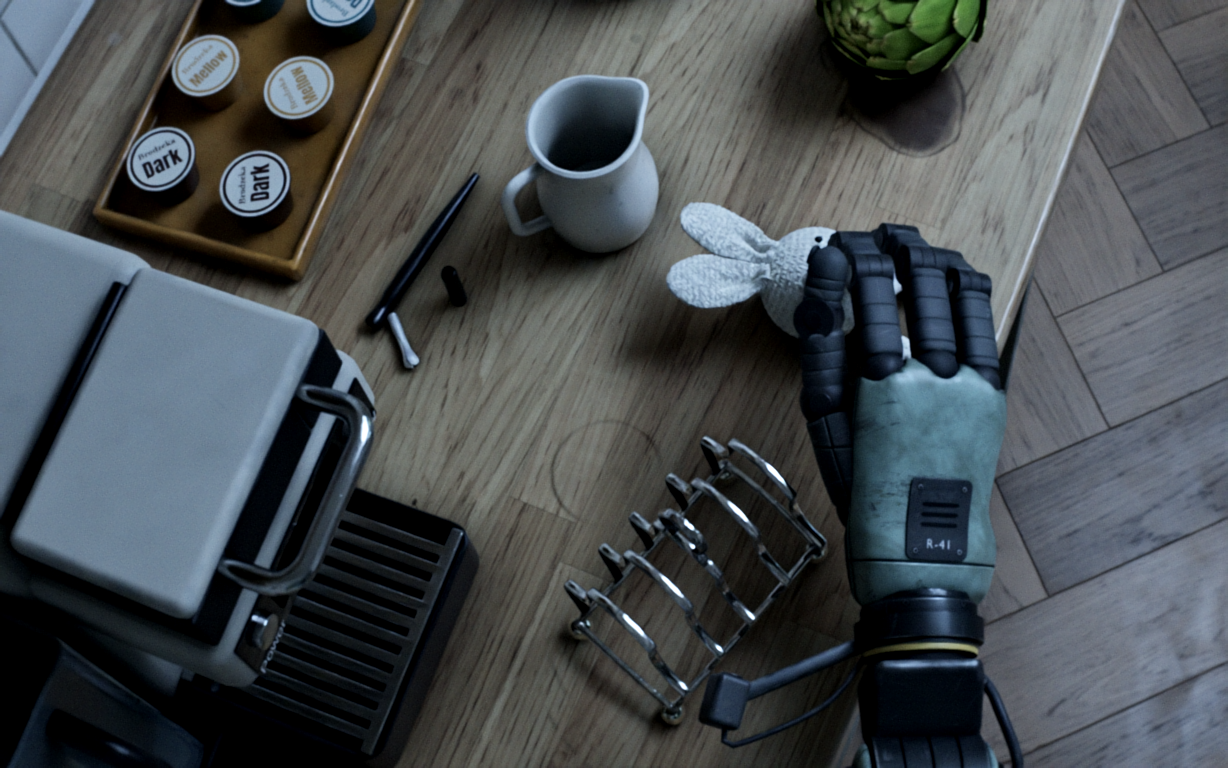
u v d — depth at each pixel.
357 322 1.120
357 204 1.149
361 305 1.123
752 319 1.091
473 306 1.115
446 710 1.027
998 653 1.918
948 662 0.913
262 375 0.781
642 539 1.020
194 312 0.796
